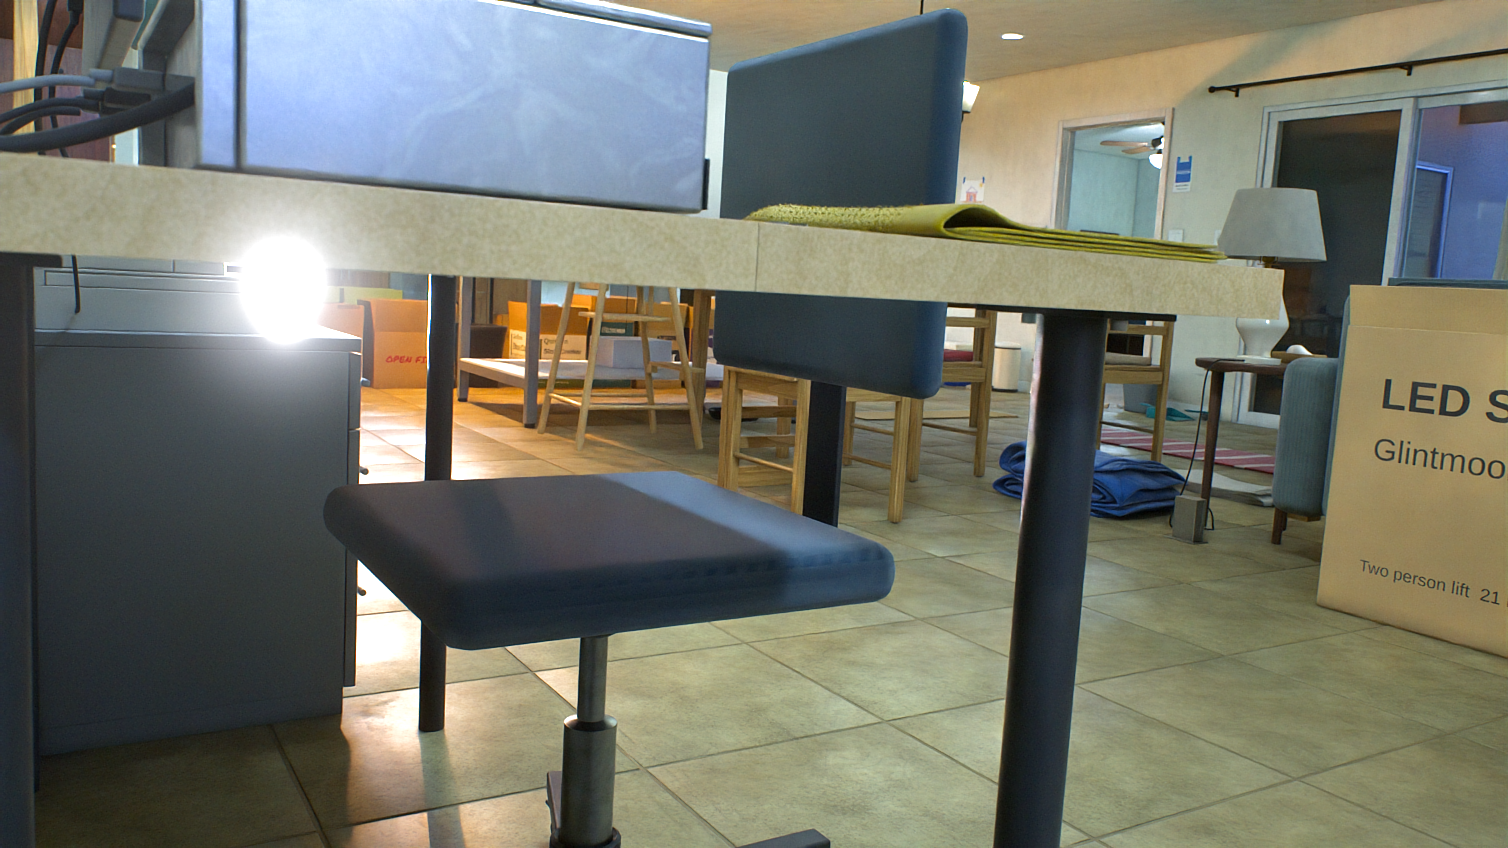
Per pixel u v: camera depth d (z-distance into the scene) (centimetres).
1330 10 671.3
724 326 136.3
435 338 171.1
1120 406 810.7
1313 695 218.9
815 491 127.1
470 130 44.2
